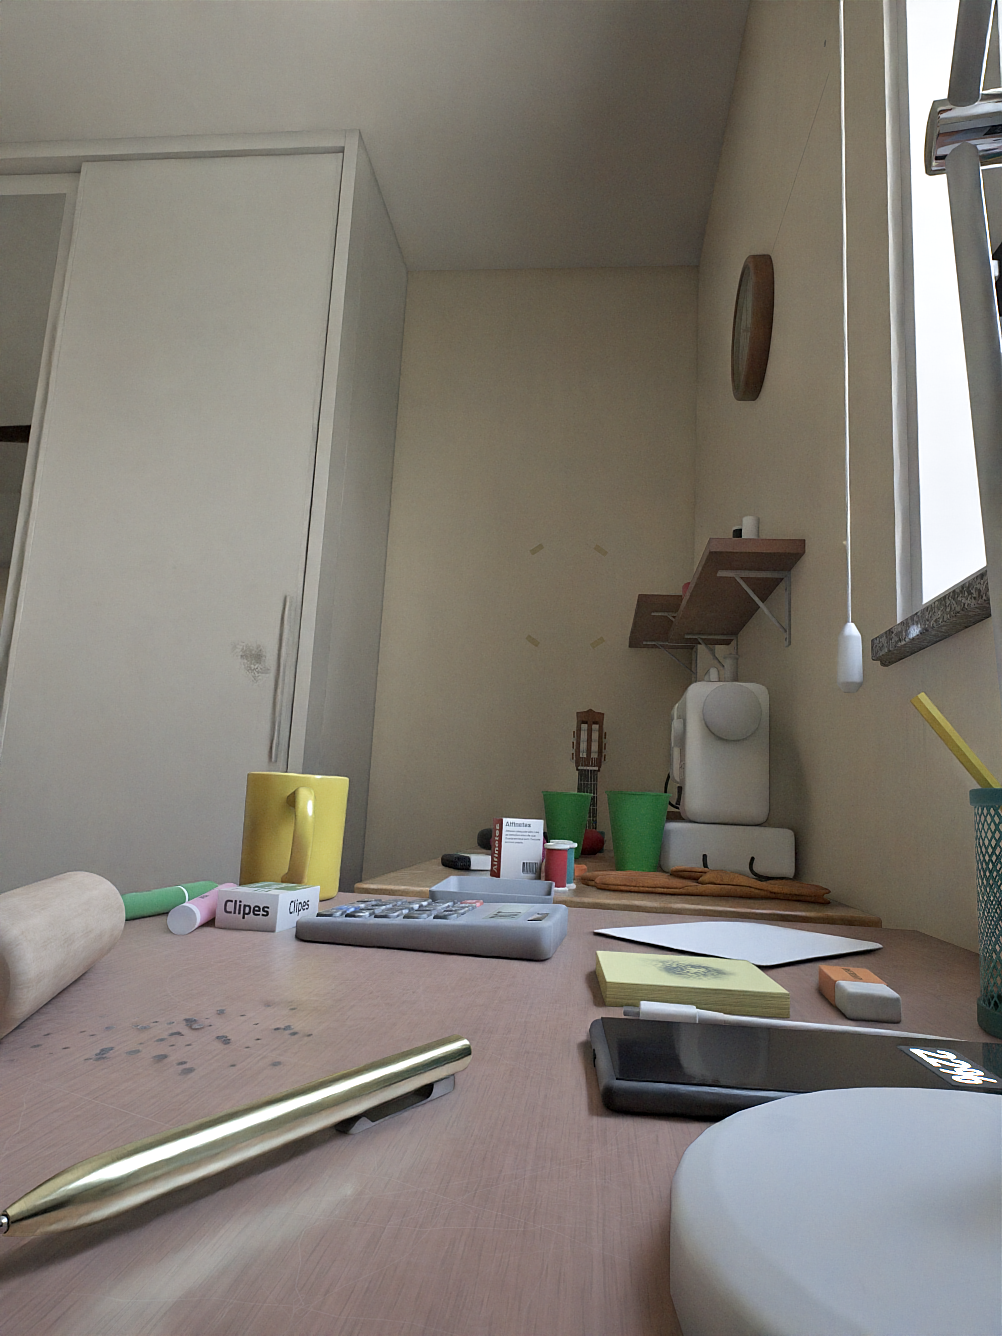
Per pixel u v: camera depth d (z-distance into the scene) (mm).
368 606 2456
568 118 2148
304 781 640
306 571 2027
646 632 2274
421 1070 223
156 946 431
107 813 1998
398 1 1857
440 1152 196
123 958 397
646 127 2164
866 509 886
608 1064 244
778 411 1359
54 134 2291
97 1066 244
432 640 2585
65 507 2142
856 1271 118
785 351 1321
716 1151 160
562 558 2584
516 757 2500
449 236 2620
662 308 2684
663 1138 212
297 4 1877
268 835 633
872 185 904
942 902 660
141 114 2207
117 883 1968
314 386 2123
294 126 2220
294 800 629
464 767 2511
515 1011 334
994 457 184
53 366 2210
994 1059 268
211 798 1977
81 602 2094
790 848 1071
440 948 452
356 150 2203
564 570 2578
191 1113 212
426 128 2204
